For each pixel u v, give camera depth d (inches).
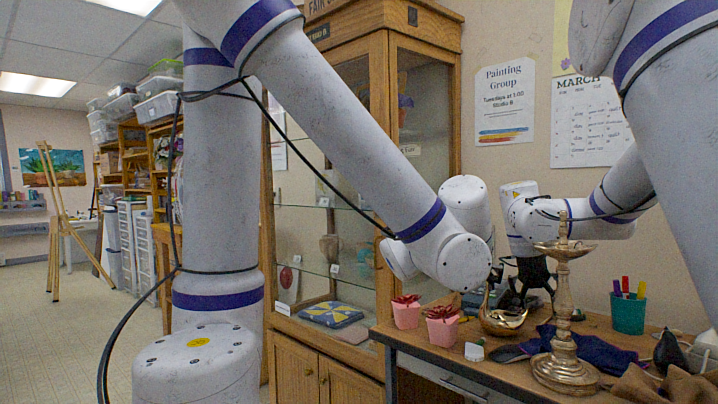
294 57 21.34
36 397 88.79
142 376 19.22
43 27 116.54
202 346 21.35
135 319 132.30
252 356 21.66
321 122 22.27
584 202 34.76
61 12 106.18
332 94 22.06
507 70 52.03
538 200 35.74
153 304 142.67
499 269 36.67
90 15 107.45
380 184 23.29
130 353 106.79
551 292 41.68
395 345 40.19
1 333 127.54
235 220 26.20
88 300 156.21
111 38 123.86
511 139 52.33
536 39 49.27
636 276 43.83
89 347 112.30
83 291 169.36
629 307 39.92
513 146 52.31
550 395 29.82
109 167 178.38
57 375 97.68
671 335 32.74
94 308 146.03
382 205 23.97
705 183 11.44
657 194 13.58
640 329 40.17
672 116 12.81
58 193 162.57
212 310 25.51
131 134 169.74
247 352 21.16
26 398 88.79
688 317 41.17
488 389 34.68
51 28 117.01
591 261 46.79
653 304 43.03
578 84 46.14
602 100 44.57
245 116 26.15
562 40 47.04
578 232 34.97
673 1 14.14
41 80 175.73
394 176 23.29
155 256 154.43
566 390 29.85
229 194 25.83
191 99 23.79
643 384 26.45
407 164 24.10
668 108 13.01
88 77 169.66
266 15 20.30
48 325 131.57
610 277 45.57
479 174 56.20
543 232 33.99
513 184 40.99
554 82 47.96
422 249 24.78
